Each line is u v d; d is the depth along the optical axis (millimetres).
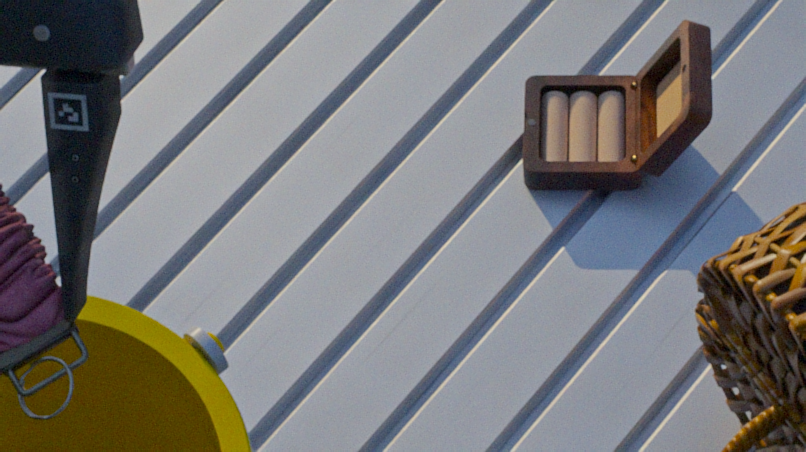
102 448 1071
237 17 1279
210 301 1182
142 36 803
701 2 1260
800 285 971
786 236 1010
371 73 1266
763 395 1046
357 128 1233
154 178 1240
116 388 1022
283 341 1166
